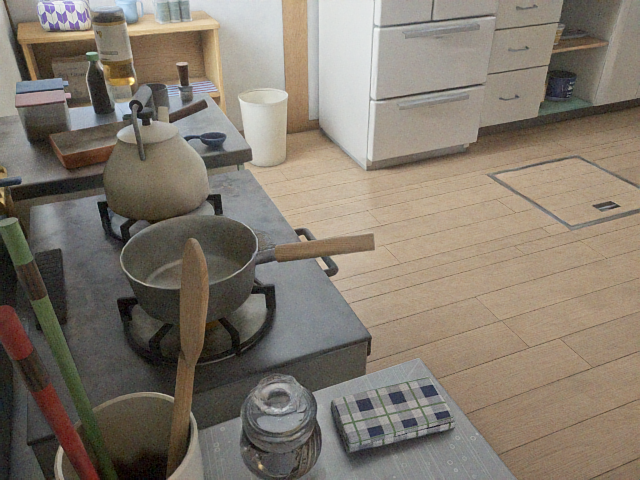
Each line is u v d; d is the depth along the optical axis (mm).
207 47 3025
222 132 1457
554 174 3125
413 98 2962
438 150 3300
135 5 2755
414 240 2564
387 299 2207
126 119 1497
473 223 2691
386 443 655
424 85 2948
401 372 753
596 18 3589
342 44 3079
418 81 2921
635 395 1808
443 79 2976
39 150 1358
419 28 2772
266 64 3345
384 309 2156
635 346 1992
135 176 990
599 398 1796
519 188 2988
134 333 837
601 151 3377
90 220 1116
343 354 834
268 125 3068
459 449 653
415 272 2357
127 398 515
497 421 1718
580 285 2284
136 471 567
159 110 1146
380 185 3021
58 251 1002
